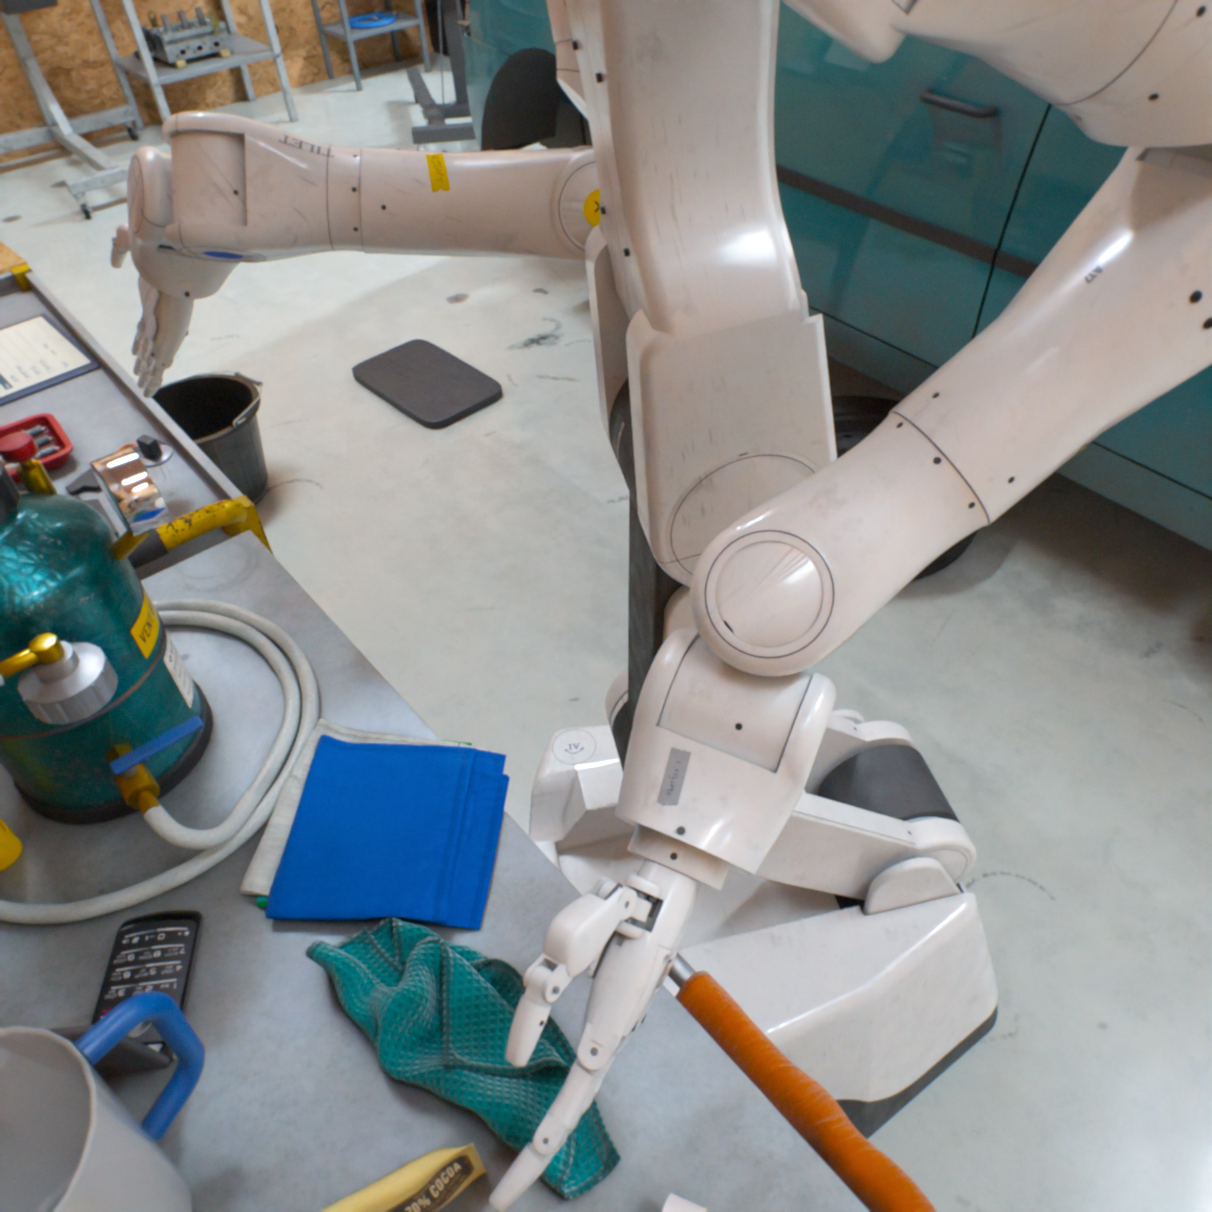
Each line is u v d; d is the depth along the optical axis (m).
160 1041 0.578
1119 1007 1.467
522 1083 0.551
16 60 4.380
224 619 0.838
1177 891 1.599
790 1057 1.124
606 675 2.009
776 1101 0.589
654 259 0.609
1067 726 1.856
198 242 0.729
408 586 2.240
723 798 0.486
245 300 3.365
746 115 0.574
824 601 0.473
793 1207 0.507
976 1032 1.364
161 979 0.607
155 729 0.691
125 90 4.672
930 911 1.194
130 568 0.662
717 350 0.628
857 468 0.486
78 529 0.617
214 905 0.651
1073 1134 1.344
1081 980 1.499
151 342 0.914
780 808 0.491
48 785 0.674
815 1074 1.166
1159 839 1.671
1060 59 0.378
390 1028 0.562
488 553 2.312
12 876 0.675
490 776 0.712
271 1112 0.554
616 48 0.521
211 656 0.823
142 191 0.761
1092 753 1.808
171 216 0.773
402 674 2.038
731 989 1.134
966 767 1.799
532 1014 0.418
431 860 0.654
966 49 0.380
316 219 0.743
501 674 2.025
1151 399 0.478
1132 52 0.371
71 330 1.409
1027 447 0.467
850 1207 0.506
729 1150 0.528
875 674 1.976
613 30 0.513
